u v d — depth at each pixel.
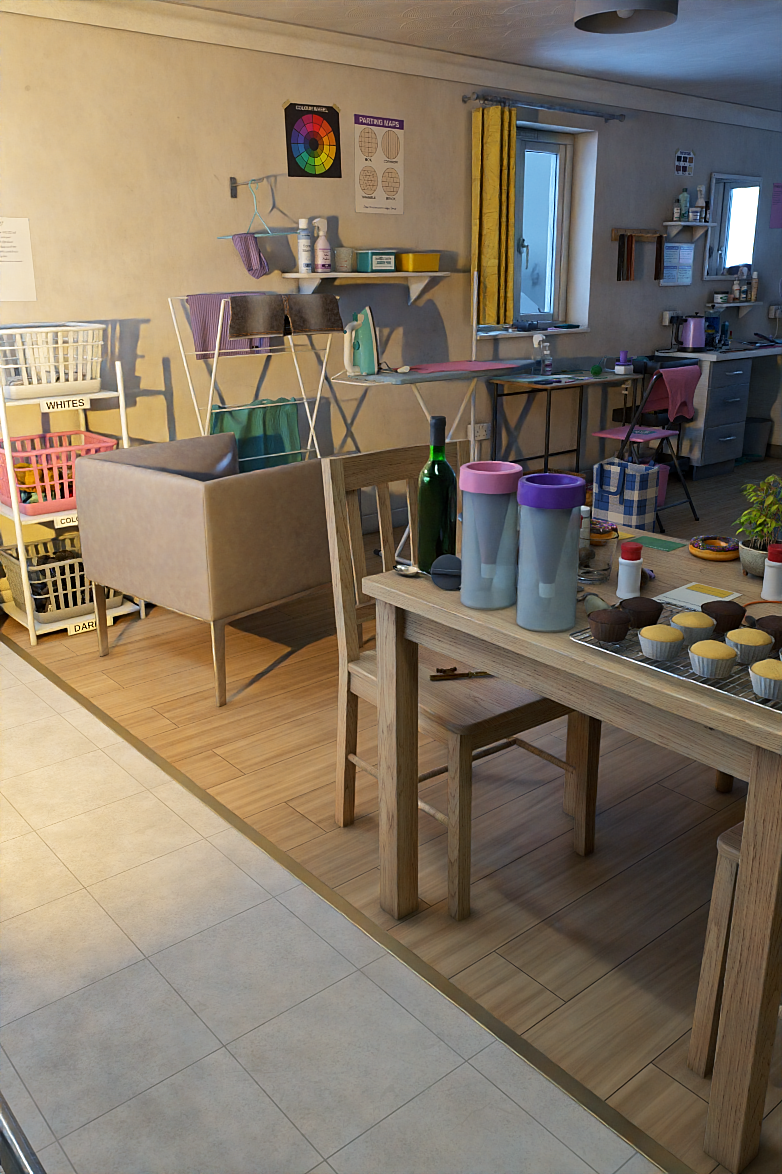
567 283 5.837
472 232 4.981
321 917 2.058
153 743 2.823
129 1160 1.498
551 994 1.835
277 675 3.290
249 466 4.163
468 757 1.945
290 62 4.147
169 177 3.926
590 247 5.655
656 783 2.582
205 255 4.108
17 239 3.608
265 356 4.414
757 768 1.284
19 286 3.652
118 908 2.092
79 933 2.014
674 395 4.909
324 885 2.160
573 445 5.971
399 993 1.840
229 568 2.940
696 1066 1.648
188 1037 1.738
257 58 4.047
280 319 3.785
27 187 3.588
